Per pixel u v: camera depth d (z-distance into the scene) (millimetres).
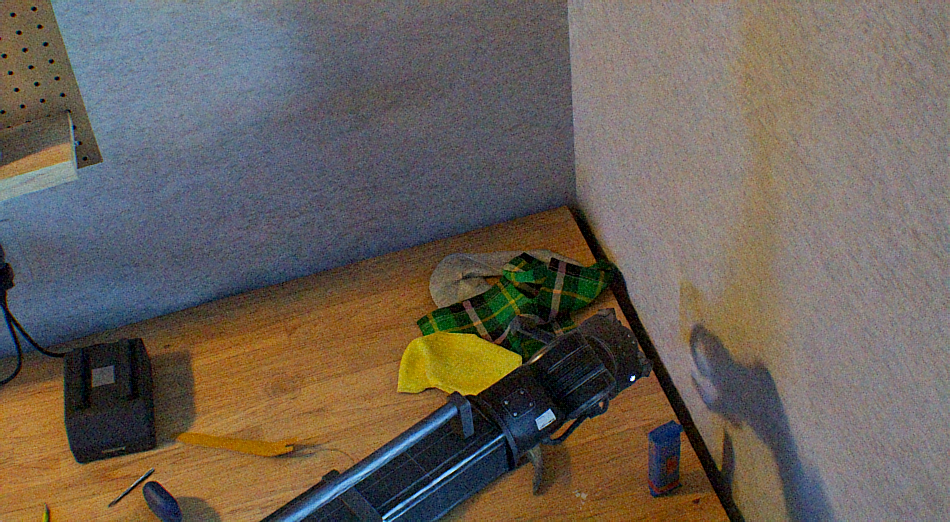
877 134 986
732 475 1576
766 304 1319
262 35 1627
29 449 1707
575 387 1291
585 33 1692
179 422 1724
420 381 1735
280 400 1739
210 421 1722
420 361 1764
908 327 1018
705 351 1557
